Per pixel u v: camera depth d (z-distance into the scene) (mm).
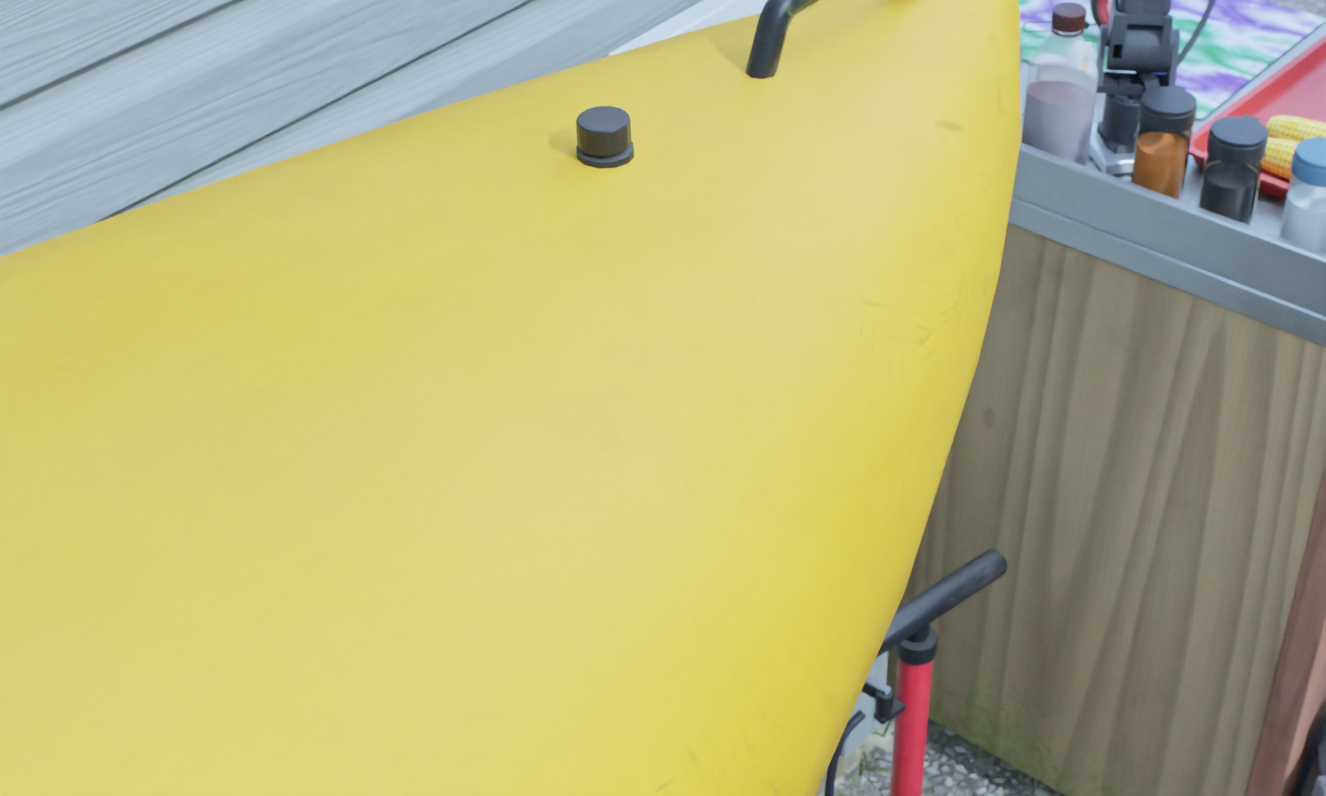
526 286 783
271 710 605
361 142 917
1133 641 2166
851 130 914
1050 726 2341
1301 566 1945
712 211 841
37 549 645
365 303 772
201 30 1197
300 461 686
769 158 880
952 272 891
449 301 774
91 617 618
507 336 754
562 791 628
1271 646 2027
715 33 1000
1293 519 1920
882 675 2413
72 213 1163
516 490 696
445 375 731
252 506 665
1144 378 1960
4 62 1085
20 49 1089
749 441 756
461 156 875
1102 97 2111
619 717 655
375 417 708
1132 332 1940
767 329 793
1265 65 2152
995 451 2163
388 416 709
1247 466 1926
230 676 611
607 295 785
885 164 902
